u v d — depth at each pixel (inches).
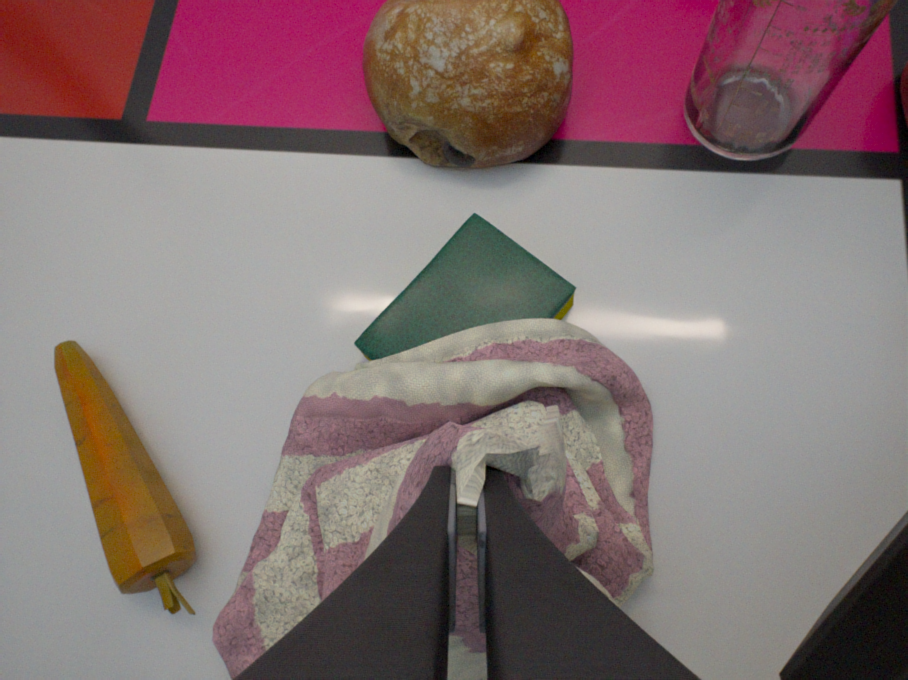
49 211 13.47
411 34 11.16
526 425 9.79
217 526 11.32
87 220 13.32
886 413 10.84
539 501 5.47
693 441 10.99
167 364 12.27
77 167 13.71
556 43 11.54
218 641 10.01
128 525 10.25
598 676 2.82
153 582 10.59
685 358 11.41
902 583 4.42
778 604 10.19
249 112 13.72
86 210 13.39
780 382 11.14
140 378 12.24
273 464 11.54
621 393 10.41
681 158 12.50
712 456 10.90
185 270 12.80
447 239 12.47
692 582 10.38
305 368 11.99
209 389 12.05
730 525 10.57
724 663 10.02
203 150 13.55
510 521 4.25
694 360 11.38
